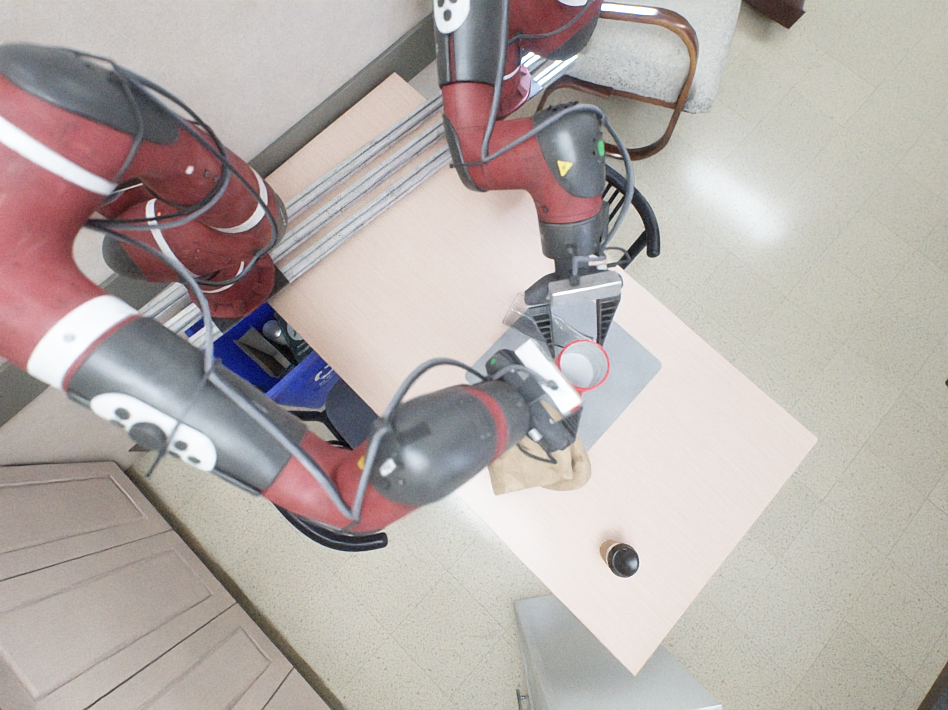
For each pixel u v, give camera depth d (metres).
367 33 1.093
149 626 1.141
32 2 0.622
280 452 0.409
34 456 1.263
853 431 1.775
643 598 0.960
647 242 1.076
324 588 1.615
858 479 1.736
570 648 1.210
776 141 2.046
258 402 0.416
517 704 1.551
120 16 0.706
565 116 0.484
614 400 1.046
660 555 0.979
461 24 0.509
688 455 1.025
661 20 1.377
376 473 0.366
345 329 1.070
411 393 1.041
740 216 1.963
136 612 1.144
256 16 0.865
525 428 0.470
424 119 1.182
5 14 0.610
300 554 1.637
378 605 1.607
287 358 1.448
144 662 1.052
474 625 1.600
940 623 1.635
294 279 1.089
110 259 0.685
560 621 1.389
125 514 1.394
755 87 2.106
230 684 1.192
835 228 1.960
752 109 2.080
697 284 1.892
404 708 1.541
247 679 1.250
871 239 1.953
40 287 0.340
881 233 1.960
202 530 1.647
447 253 1.116
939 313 1.888
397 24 1.145
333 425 1.316
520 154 0.519
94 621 1.037
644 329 1.086
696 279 1.896
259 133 1.062
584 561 0.973
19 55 0.301
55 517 1.182
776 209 1.974
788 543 1.681
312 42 0.997
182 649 1.162
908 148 2.054
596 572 0.969
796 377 1.816
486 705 1.548
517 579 1.635
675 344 1.080
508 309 1.089
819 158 2.033
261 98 1.000
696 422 1.041
